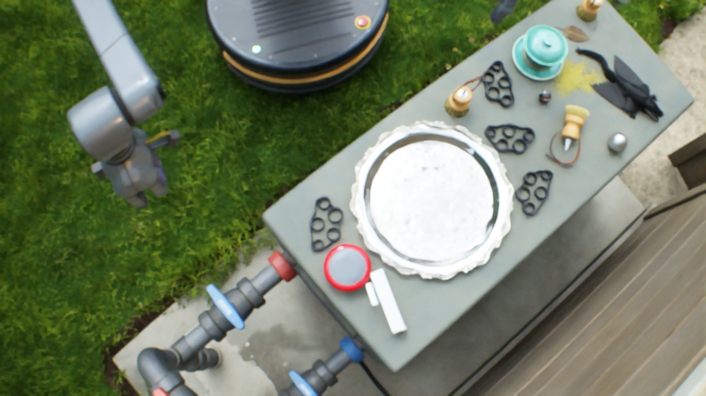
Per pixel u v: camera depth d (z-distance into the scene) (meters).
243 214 1.829
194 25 1.929
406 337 1.184
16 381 1.616
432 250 1.222
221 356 1.765
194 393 1.136
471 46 2.099
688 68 2.281
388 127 1.249
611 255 2.021
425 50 2.088
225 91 1.925
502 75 1.316
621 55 1.385
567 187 1.299
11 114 1.745
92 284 1.747
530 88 1.323
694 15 2.341
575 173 1.308
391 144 1.229
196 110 1.905
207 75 1.926
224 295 1.369
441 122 1.253
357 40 1.772
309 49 1.739
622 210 2.106
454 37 2.099
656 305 1.209
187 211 1.847
